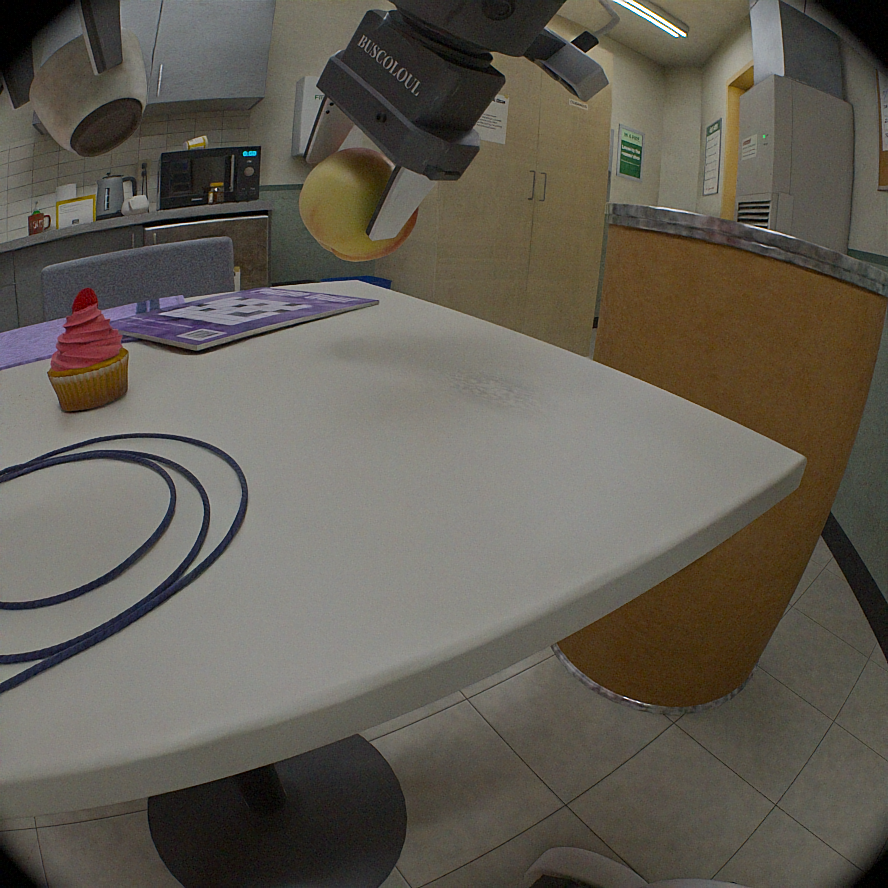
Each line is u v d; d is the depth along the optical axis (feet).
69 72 0.580
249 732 0.397
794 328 1.960
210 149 6.135
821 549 4.823
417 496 0.758
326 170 0.950
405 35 0.650
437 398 1.119
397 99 0.744
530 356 1.473
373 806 2.412
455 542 0.663
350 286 2.494
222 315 1.701
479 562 0.629
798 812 2.153
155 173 6.864
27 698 0.349
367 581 0.584
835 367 1.995
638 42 9.937
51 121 0.638
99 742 0.336
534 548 0.659
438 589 0.580
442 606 0.555
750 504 0.825
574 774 2.683
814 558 4.673
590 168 8.957
